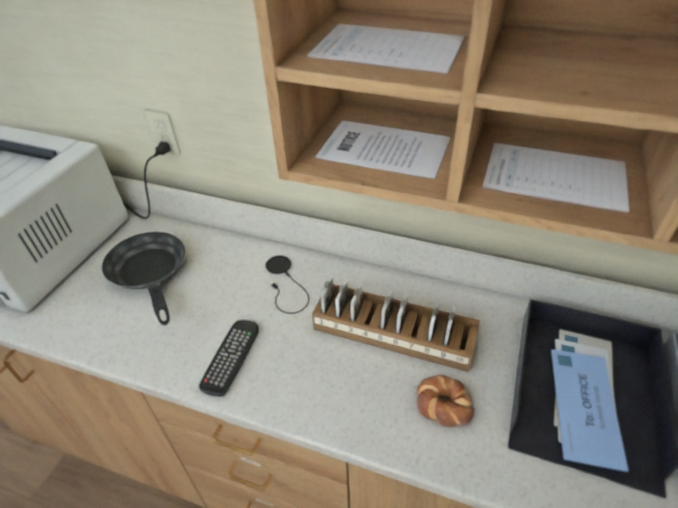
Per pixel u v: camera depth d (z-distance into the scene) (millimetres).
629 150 879
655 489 863
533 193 791
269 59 727
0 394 1547
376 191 822
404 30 827
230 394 1019
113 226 1383
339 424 965
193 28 1058
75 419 1458
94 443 1561
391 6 883
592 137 914
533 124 936
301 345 1103
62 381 1273
